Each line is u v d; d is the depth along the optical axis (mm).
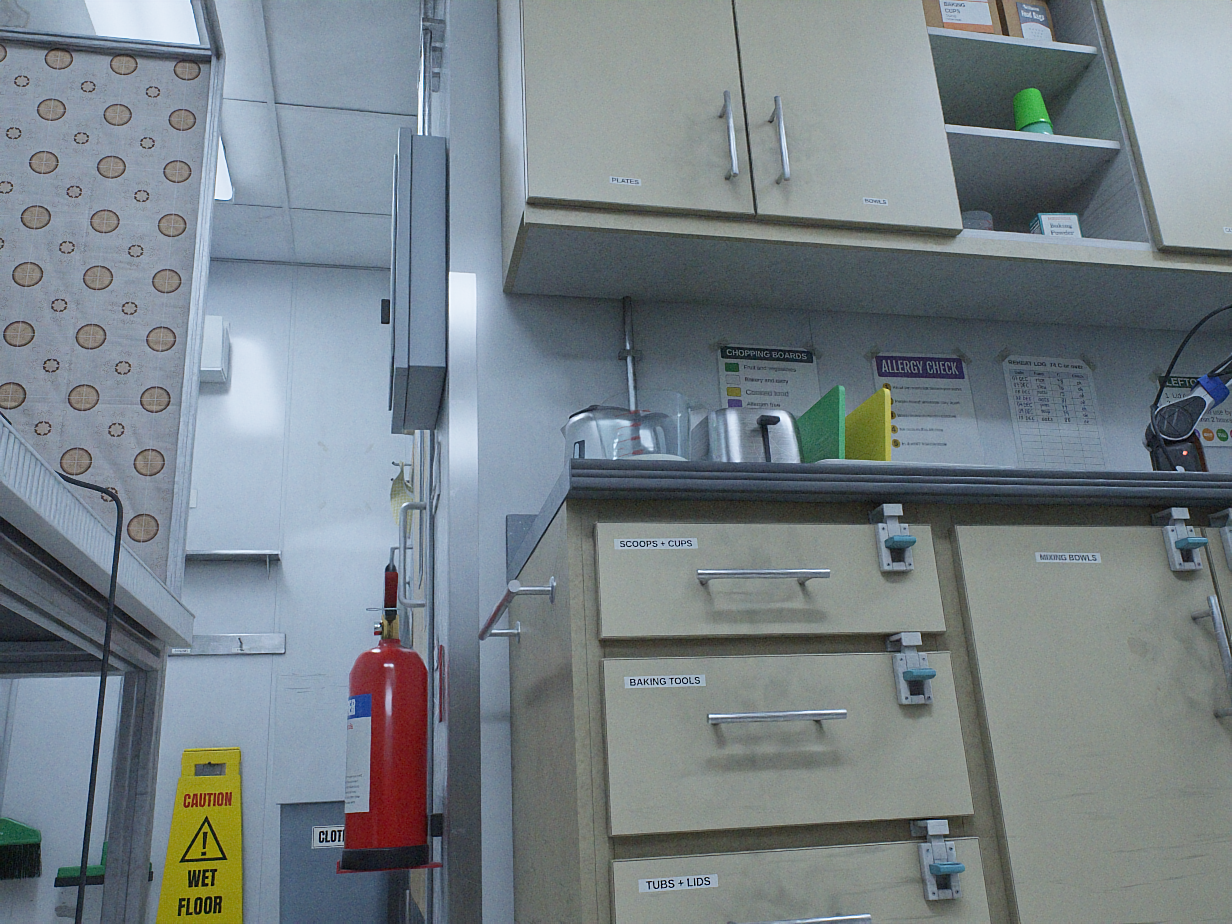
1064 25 2252
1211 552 1441
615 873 1138
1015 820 1255
